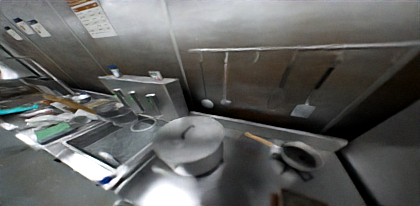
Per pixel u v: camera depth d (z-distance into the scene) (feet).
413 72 1.183
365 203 1.314
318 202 1.166
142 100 2.440
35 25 2.910
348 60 1.294
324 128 2.021
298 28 1.256
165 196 1.372
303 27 1.237
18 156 4.401
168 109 2.315
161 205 1.293
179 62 2.131
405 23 0.997
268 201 1.300
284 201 1.206
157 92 2.028
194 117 1.805
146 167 1.724
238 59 1.719
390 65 1.206
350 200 1.287
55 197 3.102
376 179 1.274
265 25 1.336
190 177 1.570
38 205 2.947
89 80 4.086
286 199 1.221
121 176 1.534
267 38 1.416
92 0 1.876
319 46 1.209
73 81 4.695
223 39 1.600
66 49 3.200
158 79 1.970
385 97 1.411
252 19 1.340
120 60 2.706
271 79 1.754
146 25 1.859
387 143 1.266
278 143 2.085
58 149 1.964
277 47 1.348
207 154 1.161
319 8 1.107
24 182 3.492
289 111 2.041
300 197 1.230
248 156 1.851
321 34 1.226
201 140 1.325
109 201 2.984
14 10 2.801
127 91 2.396
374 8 1.000
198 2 1.408
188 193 1.394
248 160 1.784
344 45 1.140
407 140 1.116
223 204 1.286
